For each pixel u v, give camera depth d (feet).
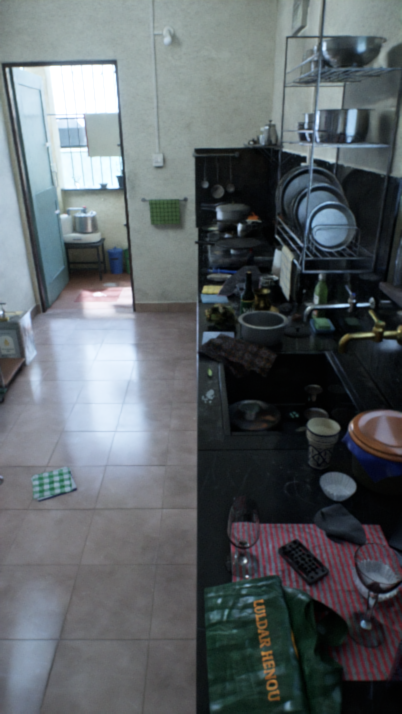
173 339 12.663
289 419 5.879
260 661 2.391
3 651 5.082
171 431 8.802
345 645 2.529
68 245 17.096
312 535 3.226
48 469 7.855
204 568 3.001
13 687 4.744
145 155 12.594
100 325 13.649
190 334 12.955
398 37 4.411
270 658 2.391
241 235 9.988
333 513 3.335
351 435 3.568
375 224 5.059
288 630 2.500
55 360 11.602
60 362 11.498
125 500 7.172
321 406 6.105
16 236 12.983
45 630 5.299
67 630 5.297
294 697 2.198
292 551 3.064
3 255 12.108
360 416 3.731
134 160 12.649
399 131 4.434
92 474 7.727
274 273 8.032
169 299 14.403
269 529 3.282
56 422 9.125
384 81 4.770
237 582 2.833
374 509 3.442
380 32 4.845
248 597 2.725
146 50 11.522
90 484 7.508
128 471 7.784
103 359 11.615
